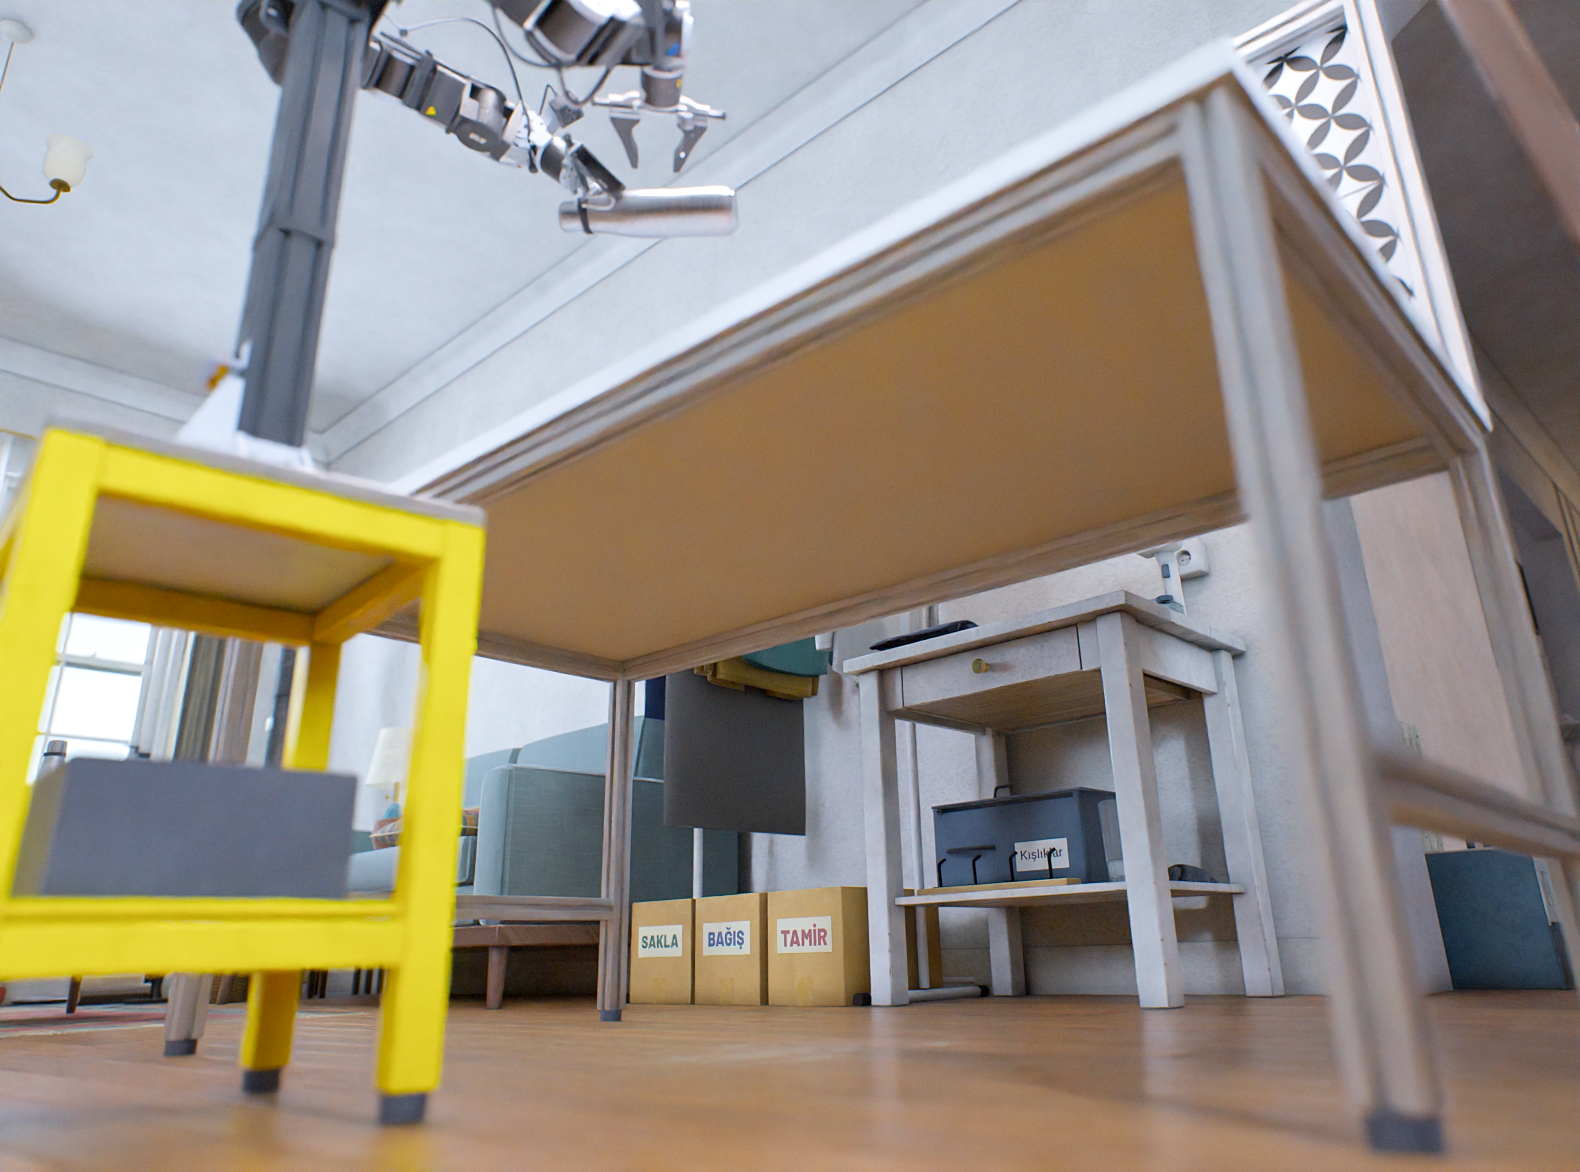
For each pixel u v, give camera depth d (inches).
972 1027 64.15
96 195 179.38
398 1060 31.34
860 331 40.87
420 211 185.16
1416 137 174.03
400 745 188.40
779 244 163.49
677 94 57.77
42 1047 72.81
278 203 42.60
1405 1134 22.54
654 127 167.89
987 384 48.17
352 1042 66.43
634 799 126.52
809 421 51.08
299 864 33.19
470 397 221.47
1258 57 66.99
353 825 34.51
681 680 121.33
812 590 74.65
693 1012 92.02
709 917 108.53
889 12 148.35
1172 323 43.79
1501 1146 23.59
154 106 161.28
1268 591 27.08
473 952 166.84
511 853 113.76
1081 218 34.89
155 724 225.86
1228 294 29.78
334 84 45.68
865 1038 58.02
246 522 33.31
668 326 178.55
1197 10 121.44
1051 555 66.85
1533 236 199.53
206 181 176.77
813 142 163.72
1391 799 25.96
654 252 186.85
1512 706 48.82
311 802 33.89
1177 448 54.83
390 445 242.85
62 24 147.25
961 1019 71.87
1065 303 42.26
